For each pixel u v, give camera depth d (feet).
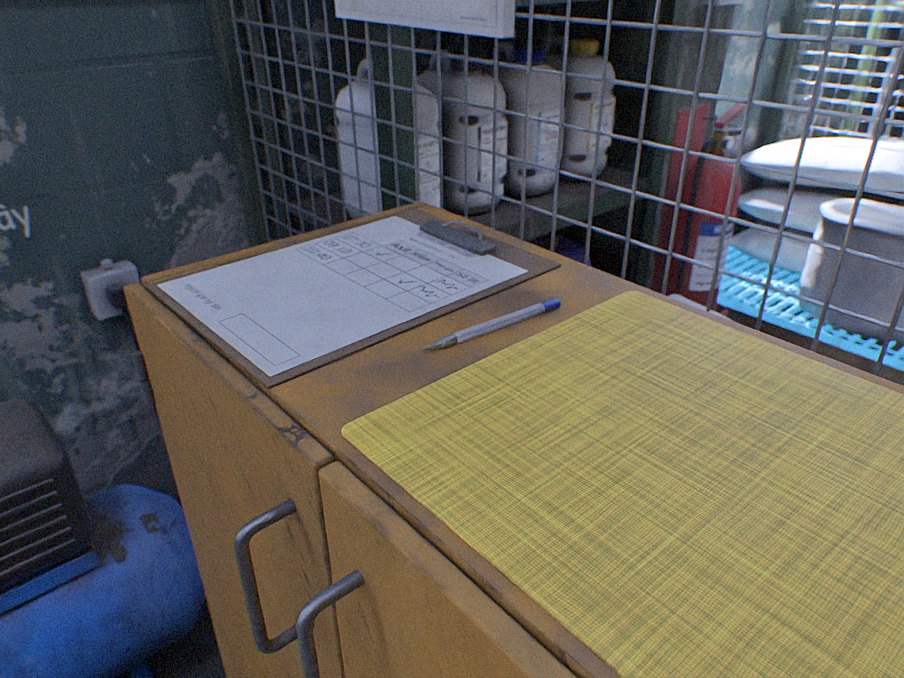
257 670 2.511
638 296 2.029
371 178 3.931
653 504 1.278
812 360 1.714
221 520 2.180
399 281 2.113
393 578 1.273
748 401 1.563
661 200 2.187
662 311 1.945
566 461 1.384
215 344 1.798
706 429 1.474
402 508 1.285
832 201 7.413
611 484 1.325
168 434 2.358
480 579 1.145
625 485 1.323
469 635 1.110
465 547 1.196
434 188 4.006
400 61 3.201
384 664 1.462
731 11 4.974
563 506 1.274
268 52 4.166
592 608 1.080
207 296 2.029
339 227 2.555
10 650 3.180
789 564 1.157
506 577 1.140
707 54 4.978
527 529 1.225
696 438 1.447
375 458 1.395
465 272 2.169
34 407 3.377
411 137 3.401
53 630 3.275
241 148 4.287
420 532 1.260
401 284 2.094
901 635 1.043
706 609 1.079
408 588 1.235
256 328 1.858
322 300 2.003
